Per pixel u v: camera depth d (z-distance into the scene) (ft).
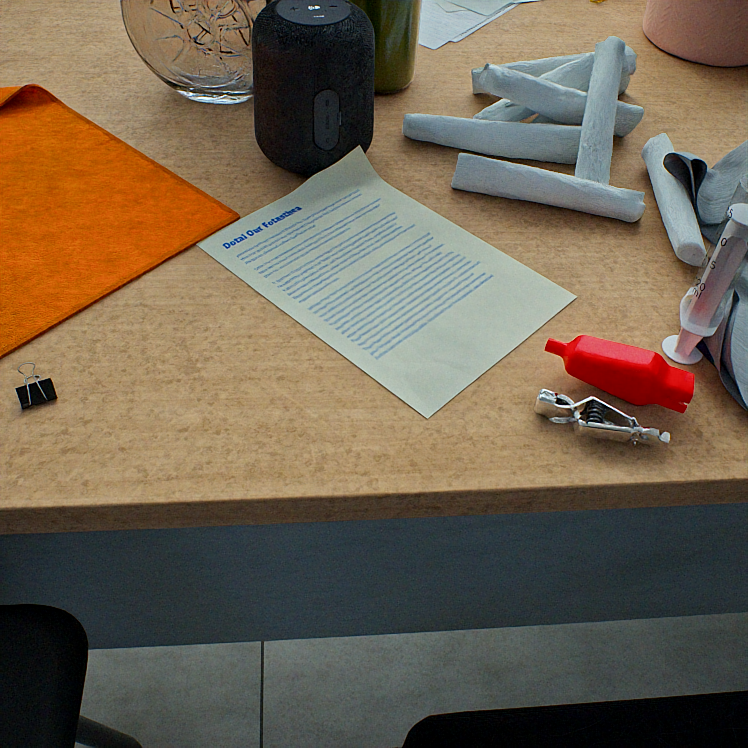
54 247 1.687
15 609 1.433
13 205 1.780
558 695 3.527
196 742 3.320
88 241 1.706
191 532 1.918
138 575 2.057
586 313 1.636
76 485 1.294
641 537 2.117
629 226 1.848
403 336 1.562
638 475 1.362
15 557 1.943
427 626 2.435
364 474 1.337
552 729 1.978
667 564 2.251
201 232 1.744
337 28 1.672
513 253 1.758
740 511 2.056
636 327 1.615
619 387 1.443
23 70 2.218
